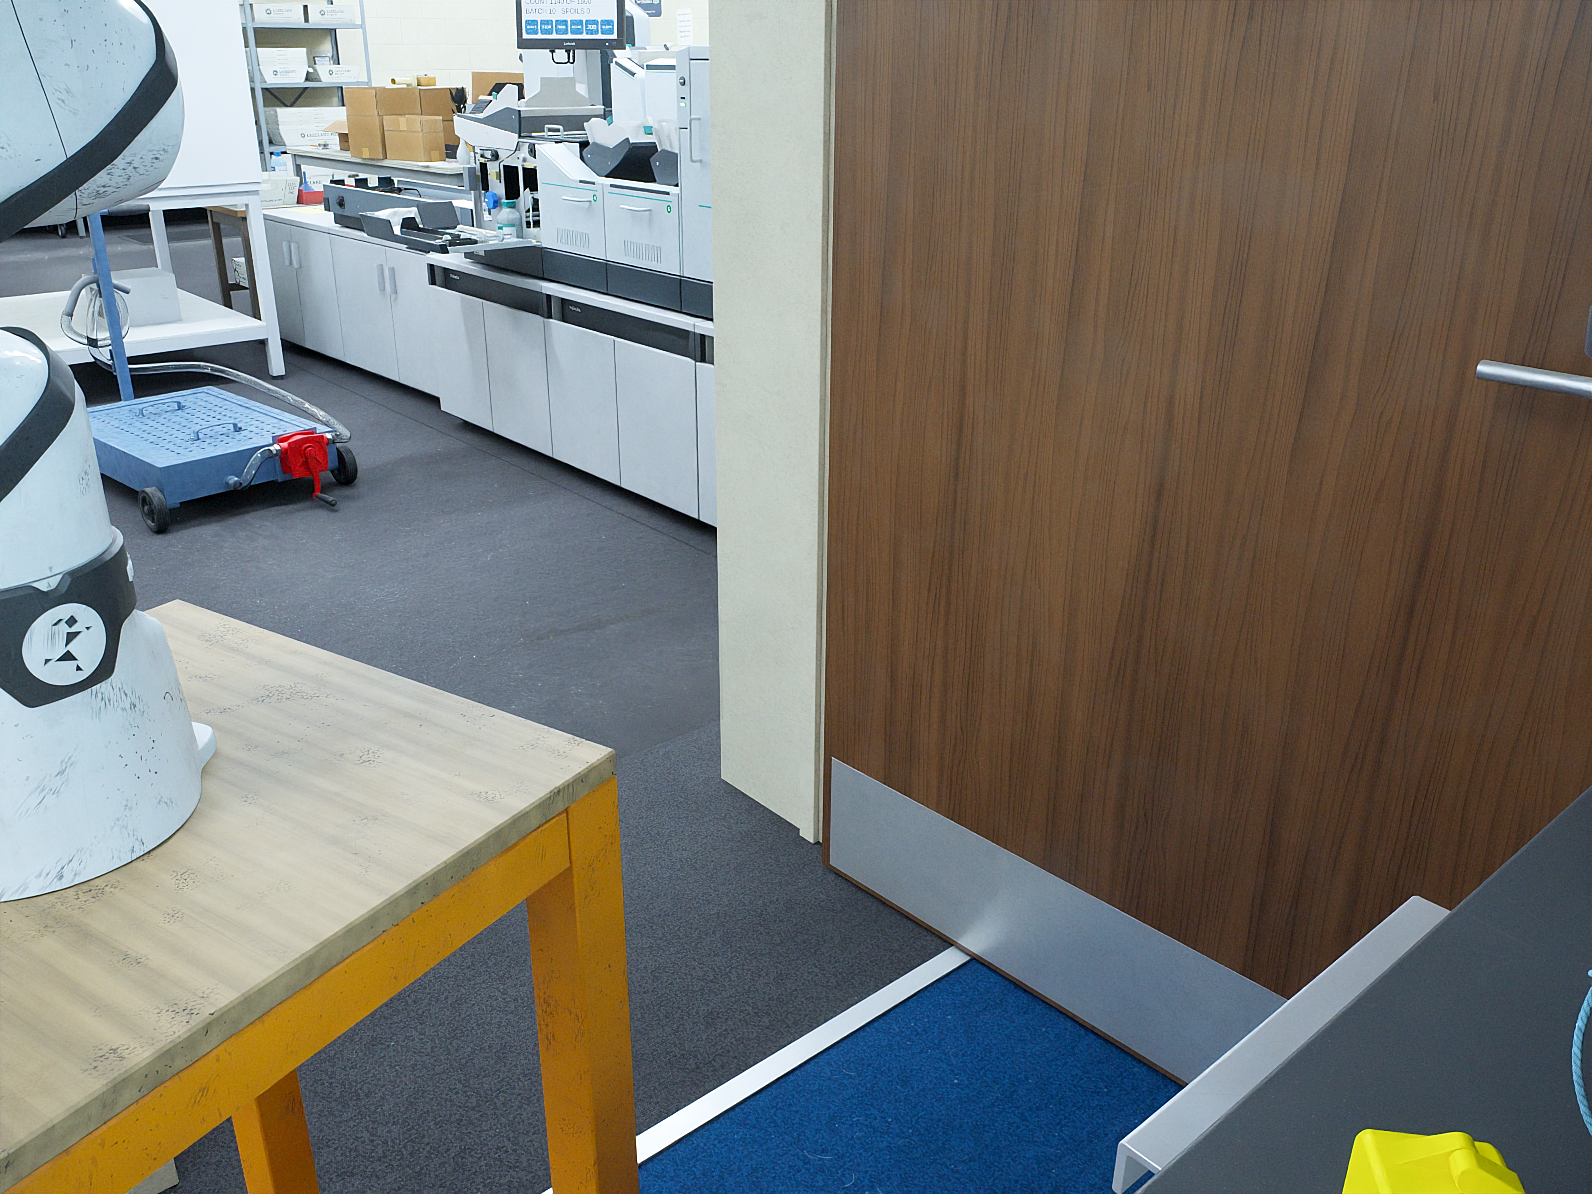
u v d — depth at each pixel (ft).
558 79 13.237
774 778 7.474
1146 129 4.520
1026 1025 5.922
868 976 6.231
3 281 24.589
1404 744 4.400
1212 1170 1.351
